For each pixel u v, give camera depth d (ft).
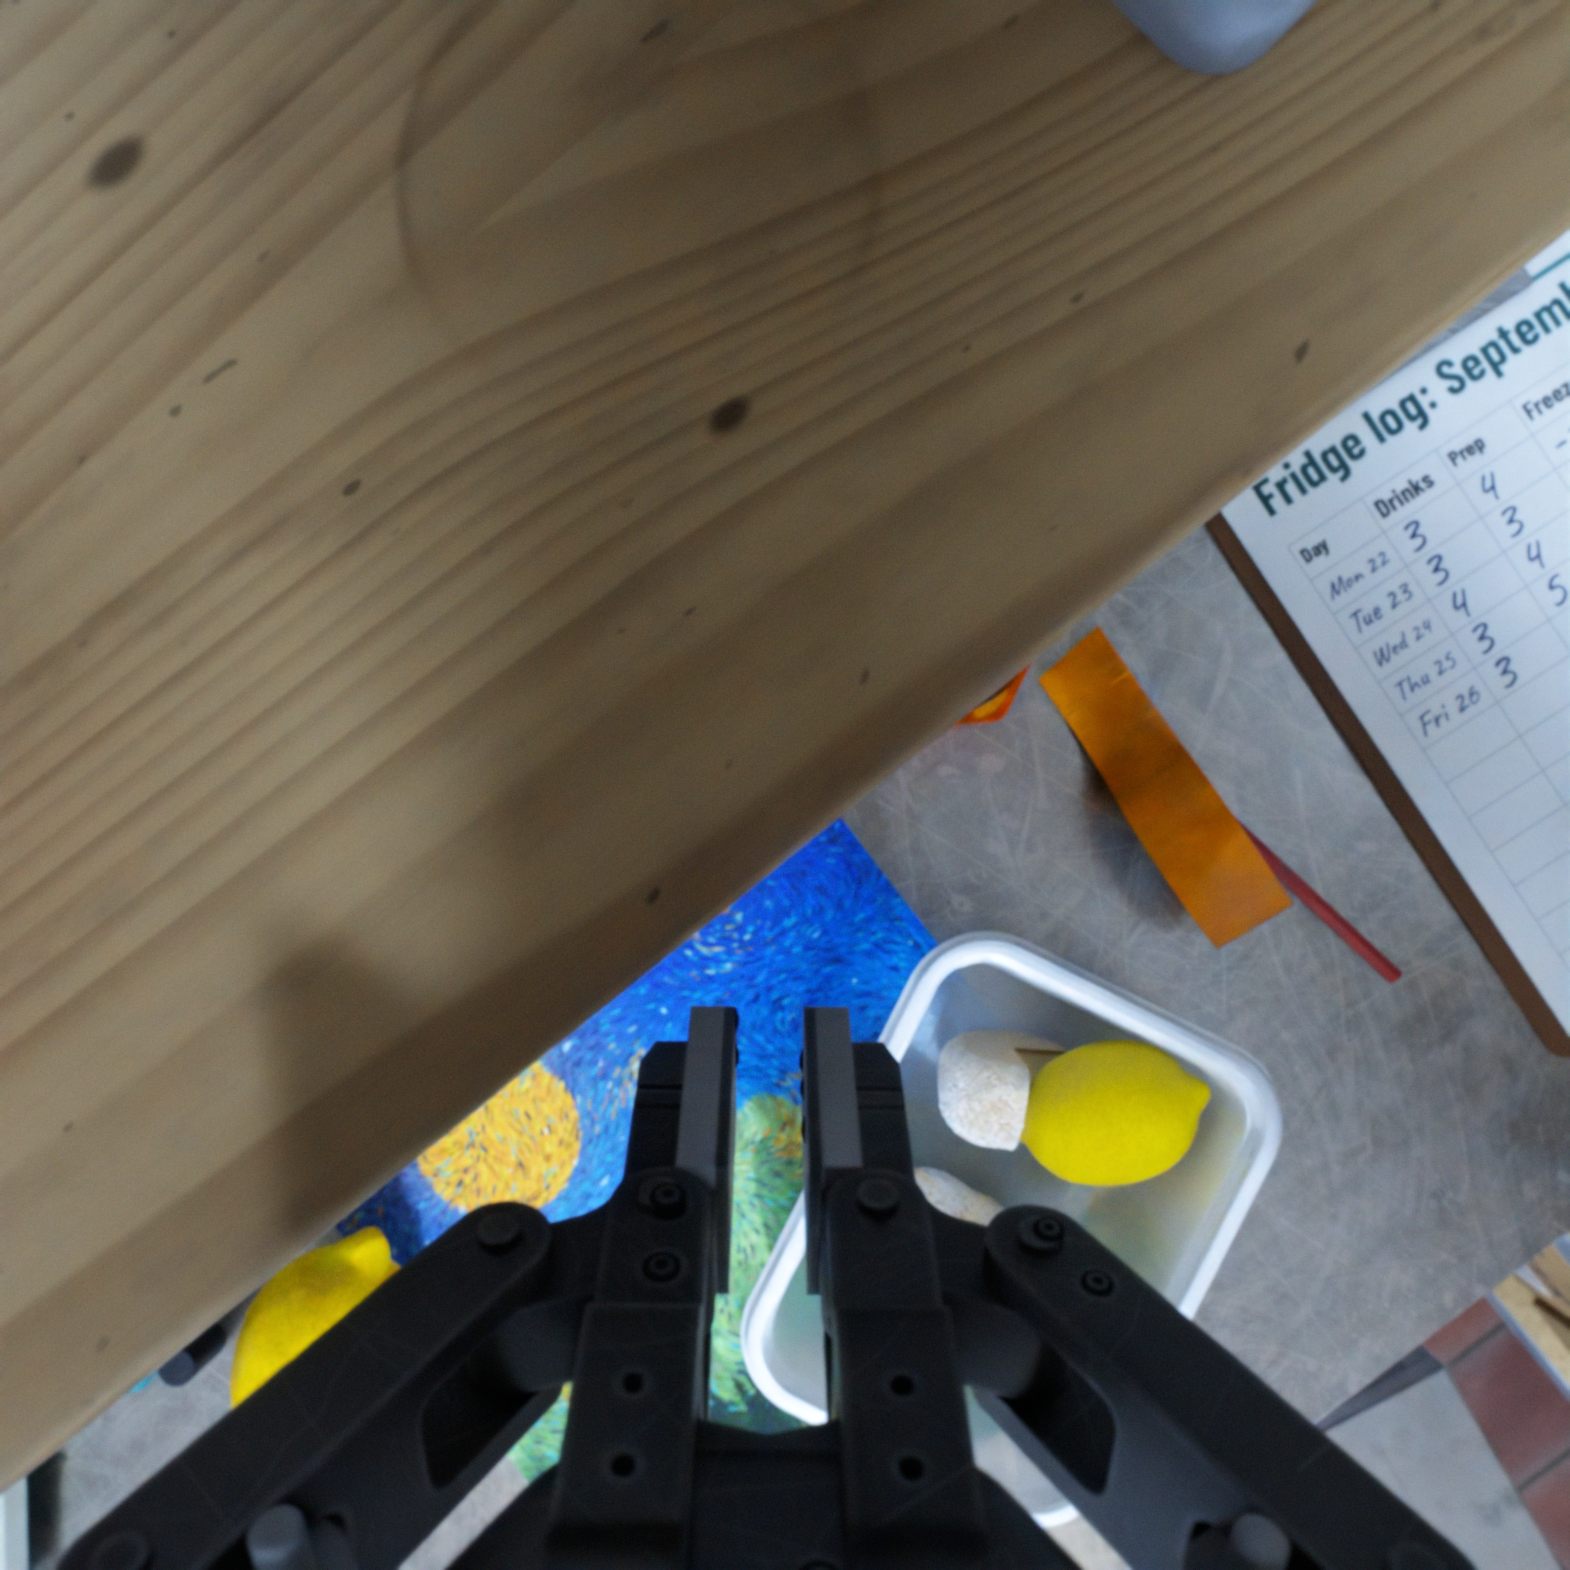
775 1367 1.566
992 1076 1.681
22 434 0.536
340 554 0.532
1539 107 0.509
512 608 0.530
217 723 0.536
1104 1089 1.601
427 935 0.534
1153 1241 1.637
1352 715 1.827
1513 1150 1.841
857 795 0.529
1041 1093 1.655
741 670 0.526
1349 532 1.819
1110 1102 1.592
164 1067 0.540
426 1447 0.493
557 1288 0.499
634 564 0.527
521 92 0.525
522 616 0.529
